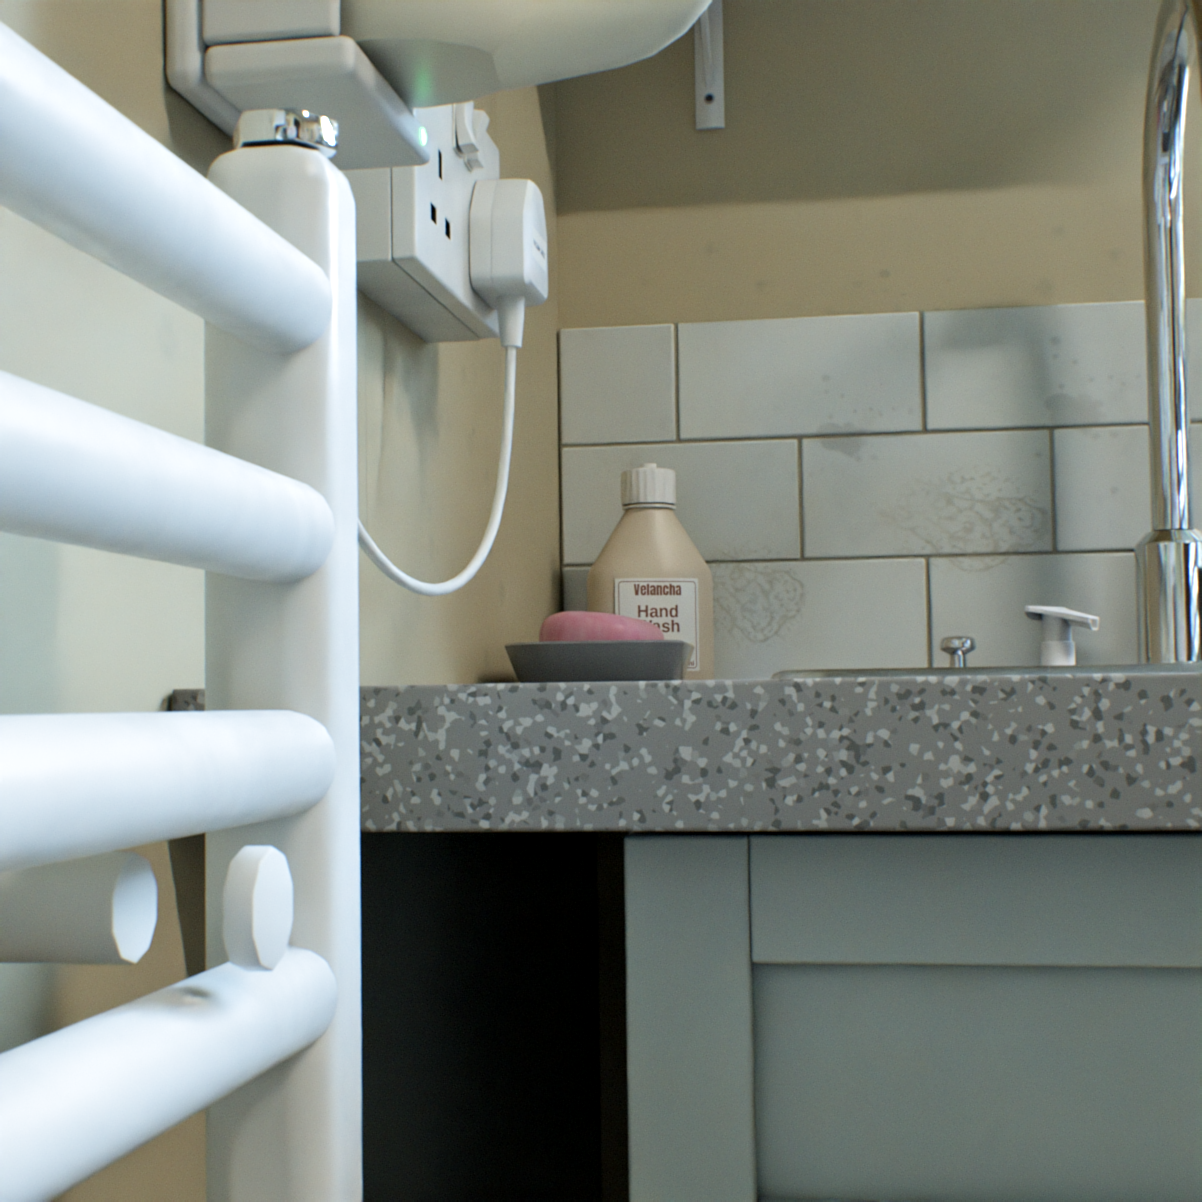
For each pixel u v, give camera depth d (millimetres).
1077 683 454
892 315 1078
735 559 1087
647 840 510
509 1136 827
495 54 519
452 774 479
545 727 476
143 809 271
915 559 1069
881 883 499
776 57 1104
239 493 313
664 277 1109
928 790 459
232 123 533
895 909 498
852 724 463
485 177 761
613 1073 1091
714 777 468
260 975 332
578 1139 1009
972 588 1062
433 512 795
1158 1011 493
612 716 473
